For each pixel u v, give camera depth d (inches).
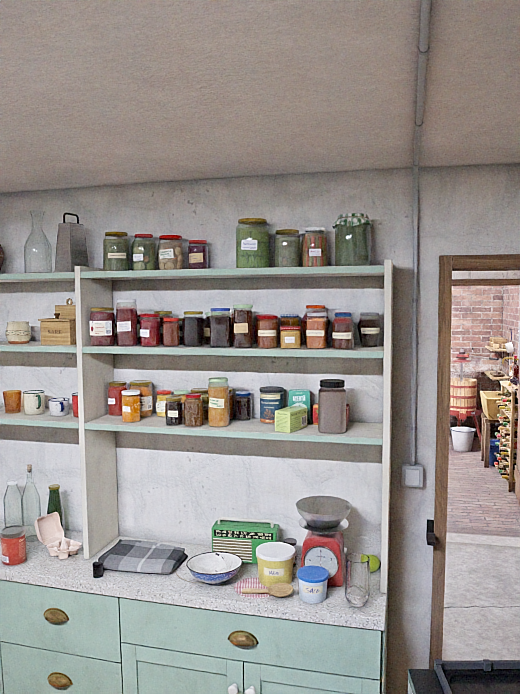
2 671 83.81
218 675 75.39
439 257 79.14
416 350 80.36
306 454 85.99
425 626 83.52
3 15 35.68
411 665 84.34
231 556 81.84
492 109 54.58
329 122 59.09
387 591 78.09
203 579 75.94
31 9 35.06
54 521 90.66
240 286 86.66
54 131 61.14
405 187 80.12
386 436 73.53
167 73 45.88
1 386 98.25
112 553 84.02
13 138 63.39
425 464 81.94
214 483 89.90
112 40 39.74
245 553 83.64
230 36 39.42
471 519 192.17
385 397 73.24
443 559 81.69
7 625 82.69
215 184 86.61
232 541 83.86
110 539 91.62
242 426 81.41
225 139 65.25
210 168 79.61
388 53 42.21
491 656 116.39
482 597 140.55
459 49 41.34
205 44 40.65
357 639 70.19
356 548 85.34
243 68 45.05
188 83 48.11
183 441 90.63
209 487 90.17
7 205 95.53
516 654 116.75
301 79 47.40
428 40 38.33
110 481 91.59
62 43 40.01
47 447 96.67
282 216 84.50
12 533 82.48
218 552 82.66
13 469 98.75
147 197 89.42
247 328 78.06
